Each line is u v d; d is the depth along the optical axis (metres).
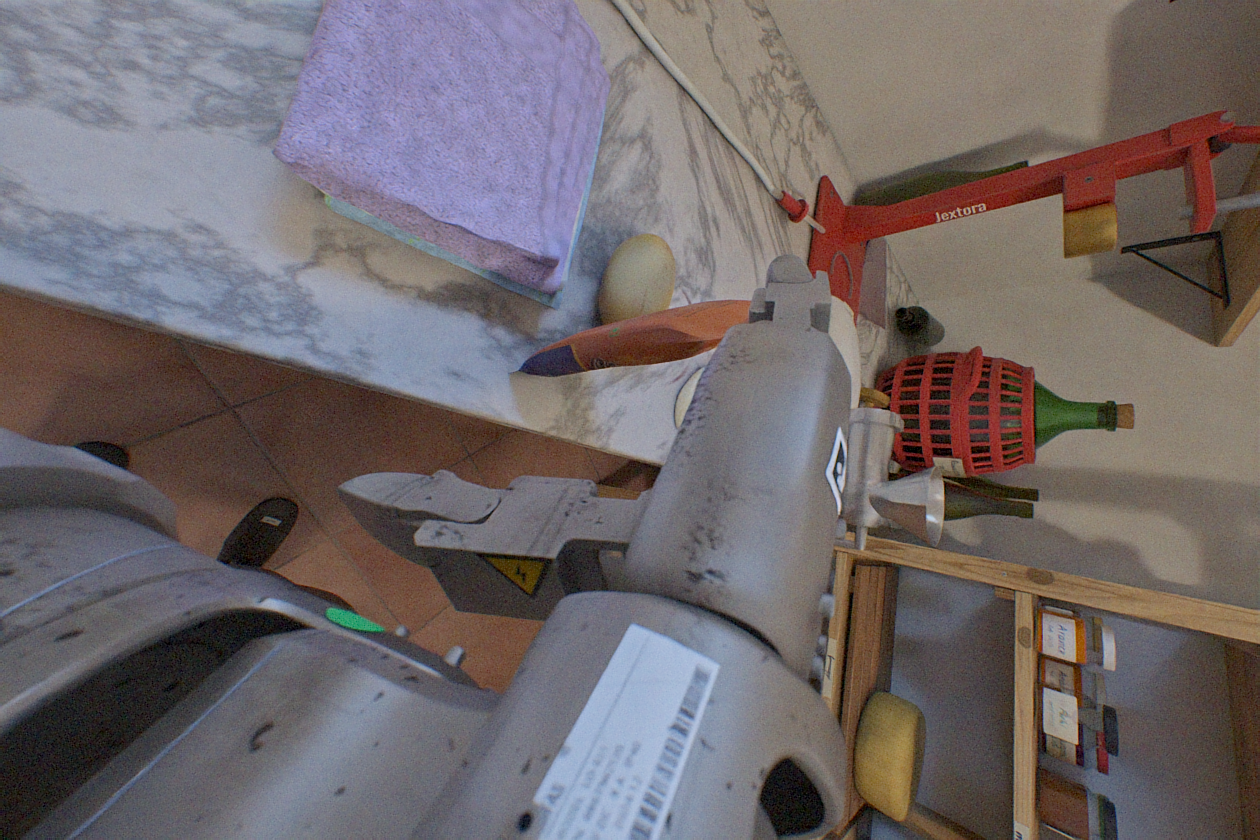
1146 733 0.771
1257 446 0.795
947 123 0.725
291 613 0.071
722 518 0.078
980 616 0.962
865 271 0.905
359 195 0.222
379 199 0.228
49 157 0.170
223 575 0.072
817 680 1.044
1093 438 0.939
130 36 0.186
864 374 0.896
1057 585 0.658
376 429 0.959
